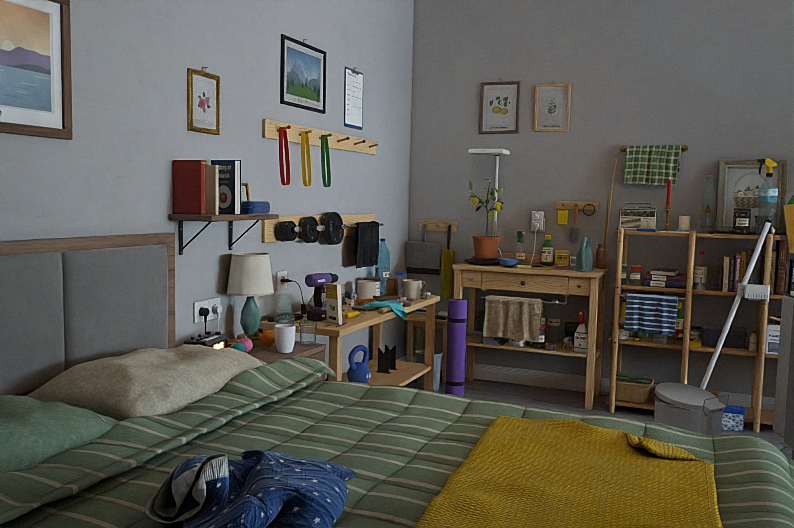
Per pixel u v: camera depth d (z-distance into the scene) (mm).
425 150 4863
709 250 4214
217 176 2772
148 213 2622
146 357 2227
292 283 3580
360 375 3776
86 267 2281
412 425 1963
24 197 2139
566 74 4460
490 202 4712
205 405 1997
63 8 2203
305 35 3561
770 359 4131
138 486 1517
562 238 4546
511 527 1331
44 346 2142
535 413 2065
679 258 4282
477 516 1373
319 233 3765
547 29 4485
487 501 1420
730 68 4100
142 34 2544
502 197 4678
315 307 3336
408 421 1996
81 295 2269
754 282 4133
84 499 1458
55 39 2196
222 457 1297
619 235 4015
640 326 4000
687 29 4172
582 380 4549
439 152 4825
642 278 4374
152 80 2602
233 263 3003
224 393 2116
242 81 3103
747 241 4132
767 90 4035
